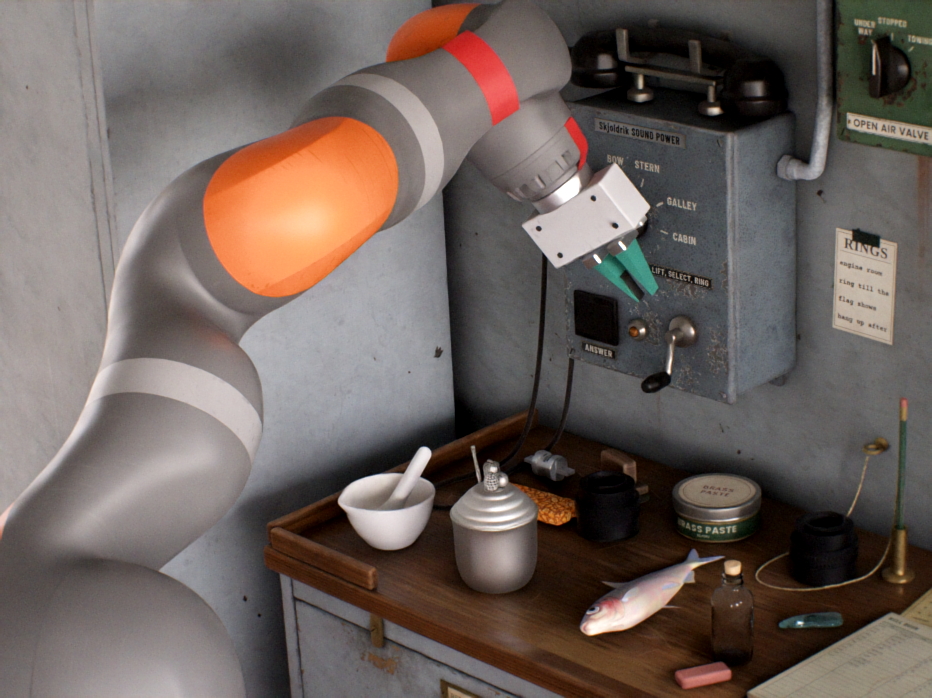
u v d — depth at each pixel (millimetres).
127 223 2239
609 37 2233
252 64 2313
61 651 1439
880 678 1952
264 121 2342
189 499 1588
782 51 2177
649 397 2453
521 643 2077
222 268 1704
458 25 2023
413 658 2205
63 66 2219
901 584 2146
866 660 1985
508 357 2604
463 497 2178
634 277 2249
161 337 1630
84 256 2291
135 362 1612
